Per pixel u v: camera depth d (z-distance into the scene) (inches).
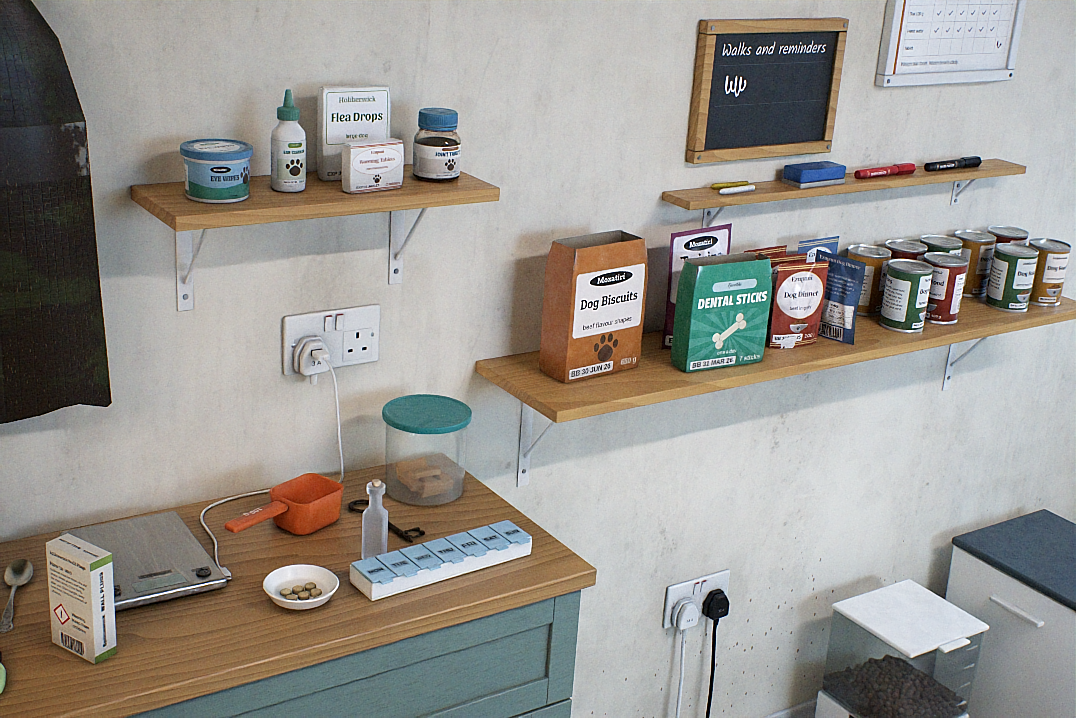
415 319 80.20
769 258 84.33
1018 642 109.49
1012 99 102.92
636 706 101.81
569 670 73.13
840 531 108.36
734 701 107.97
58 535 70.82
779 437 100.86
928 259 95.15
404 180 72.97
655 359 85.70
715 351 84.32
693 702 105.26
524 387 79.96
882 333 93.22
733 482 99.71
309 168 73.44
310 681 63.94
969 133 101.51
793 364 86.44
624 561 96.19
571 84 80.87
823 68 90.56
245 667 61.11
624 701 100.91
